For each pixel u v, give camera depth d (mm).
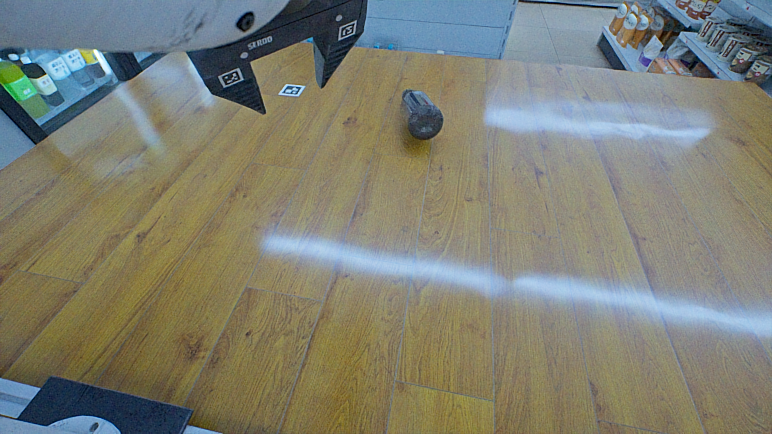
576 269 508
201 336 436
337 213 581
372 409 381
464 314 459
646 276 501
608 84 900
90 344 428
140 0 66
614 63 2477
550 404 386
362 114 792
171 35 81
